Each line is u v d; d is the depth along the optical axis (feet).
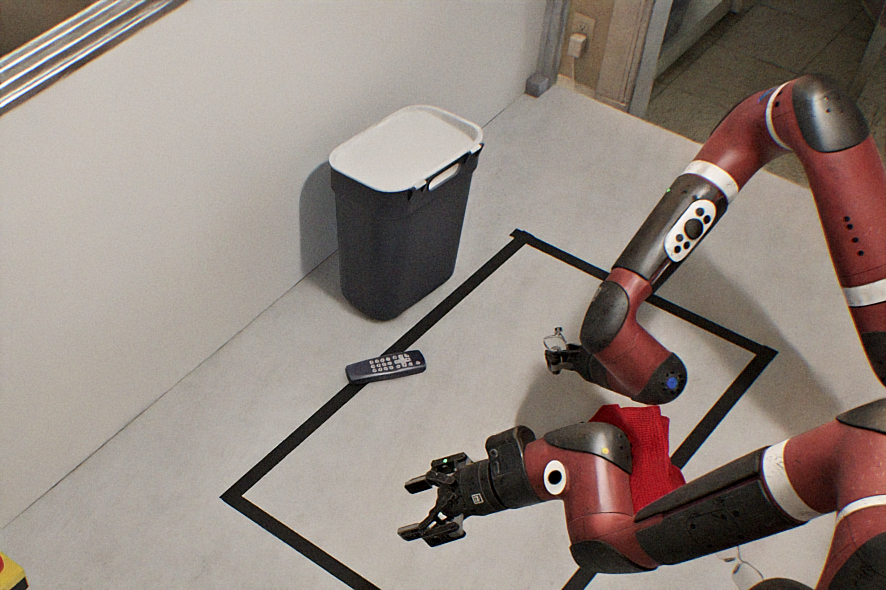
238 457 7.336
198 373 7.775
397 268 7.624
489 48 8.847
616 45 12.046
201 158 6.776
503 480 5.474
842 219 6.026
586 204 8.813
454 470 5.915
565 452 5.294
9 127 5.547
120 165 6.268
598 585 6.759
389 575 6.799
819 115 5.966
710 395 7.645
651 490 7.088
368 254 7.585
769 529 4.530
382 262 7.574
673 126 13.234
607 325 6.340
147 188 6.530
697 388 7.682
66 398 6.877
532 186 8.945
